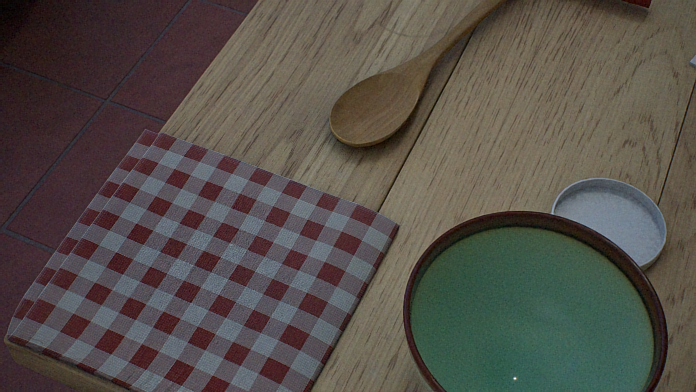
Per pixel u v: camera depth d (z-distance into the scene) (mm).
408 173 577
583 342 476
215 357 492
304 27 653
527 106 613
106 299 511
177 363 489
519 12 667
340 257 530
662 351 421
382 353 502
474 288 485
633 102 617
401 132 597
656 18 666
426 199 565
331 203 552
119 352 493
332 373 494
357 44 644
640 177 579
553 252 477
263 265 527
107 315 505
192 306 510
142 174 562
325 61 634
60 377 508
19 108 1787
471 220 462
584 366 471
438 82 624
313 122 600
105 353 492
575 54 643
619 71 634
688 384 495
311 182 571
